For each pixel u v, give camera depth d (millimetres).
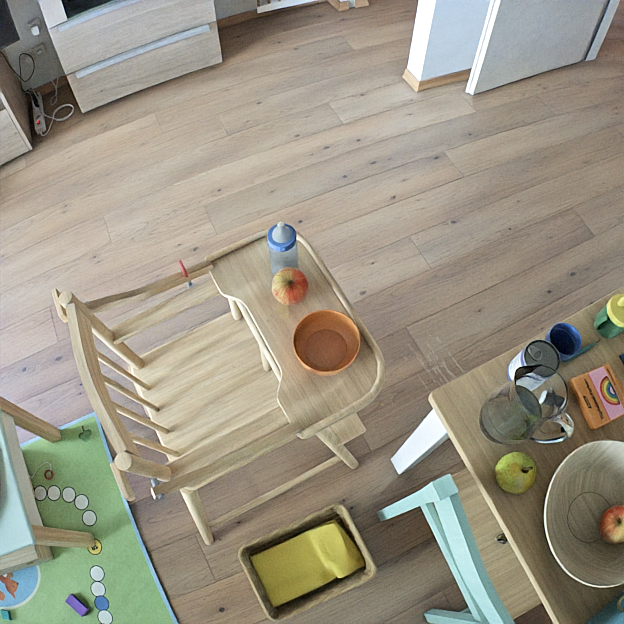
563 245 2048
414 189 2155
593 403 952
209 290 1088
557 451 929
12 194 2134
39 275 1943
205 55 2409
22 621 1327
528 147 2299
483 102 2432
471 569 763
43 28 2121
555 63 2556
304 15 2754
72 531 1355
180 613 1410
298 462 1644
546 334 965
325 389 983
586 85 2564
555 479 821
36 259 1973
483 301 1920
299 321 991
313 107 2375
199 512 1212
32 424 1442
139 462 767
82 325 867
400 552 1518
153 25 2110
